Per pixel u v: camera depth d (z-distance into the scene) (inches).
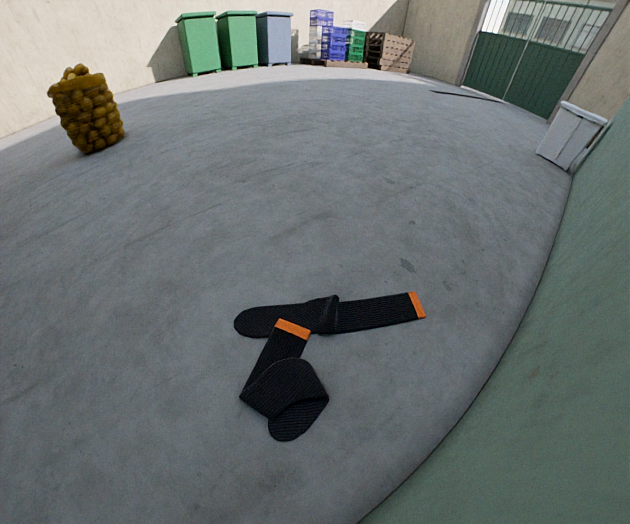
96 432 9.66
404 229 21.95
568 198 31.77
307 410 11.85
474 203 26.33
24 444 8.10
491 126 63.09
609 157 19.86
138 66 110.38
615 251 8.13
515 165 39.18
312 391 12.16
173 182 26.95
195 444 10.29
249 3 116.18
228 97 61.28
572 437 3.99
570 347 7.17
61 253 18.84
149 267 18.06
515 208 26.86
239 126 40.53
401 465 9.85
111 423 10.20
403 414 11.72
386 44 147.85
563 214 27.68
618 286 6.41
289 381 12.75
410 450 10.35
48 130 67.18
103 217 22.65
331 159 30.93
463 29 145.60
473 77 168.78
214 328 14.99
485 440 7.50
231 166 29.22
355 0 146.12
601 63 82.81
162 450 9.79
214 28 102.94
